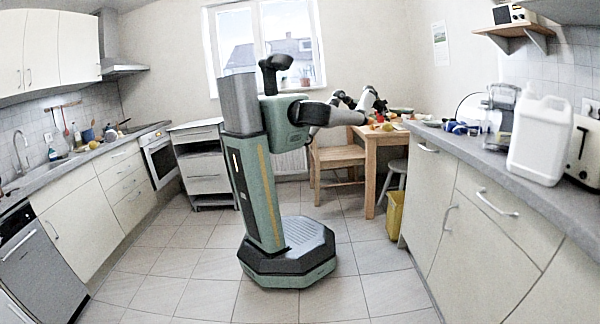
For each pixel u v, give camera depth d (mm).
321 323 1037
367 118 1178
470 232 702
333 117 951
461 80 1402
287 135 1016
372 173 1699
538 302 343
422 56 1867
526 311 374
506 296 471
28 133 1070
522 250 446
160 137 2169
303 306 1153
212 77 2331
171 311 1106
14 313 408
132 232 1756
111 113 2105
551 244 345
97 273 1246
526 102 400
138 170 1858
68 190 1077
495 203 570
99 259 1247
